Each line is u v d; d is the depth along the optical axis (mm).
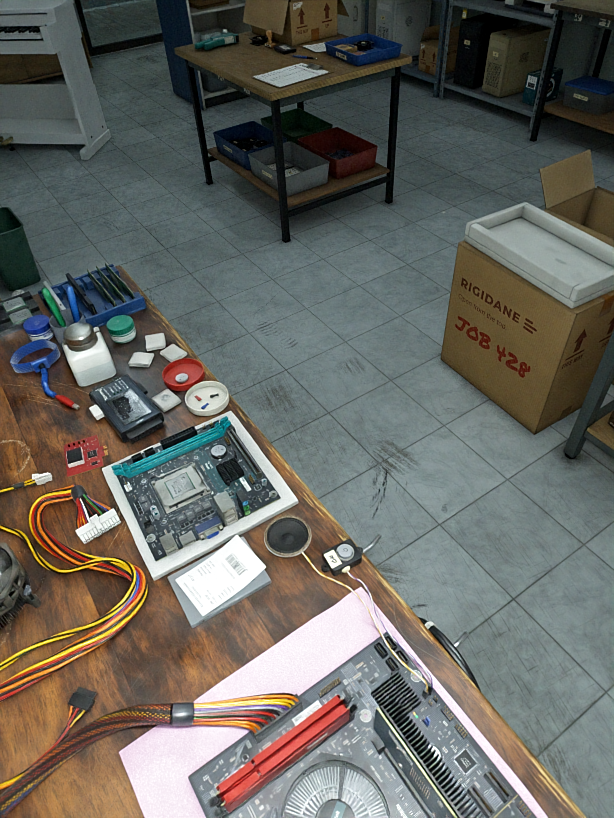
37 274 2869
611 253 1762
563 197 2145
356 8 4726
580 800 1285
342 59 2769
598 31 3707
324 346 2435
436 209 3228
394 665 582
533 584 1646
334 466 1981
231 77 2710
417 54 4872
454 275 2055
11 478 797
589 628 1551
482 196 3310
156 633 633
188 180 3650
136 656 617
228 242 3082
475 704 568
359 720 549
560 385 1901
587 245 1826
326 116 4322
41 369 940
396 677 563
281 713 534
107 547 713
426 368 2308
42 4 3546
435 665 595
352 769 480
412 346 2408
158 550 691
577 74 3959
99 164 3895
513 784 510
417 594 1642
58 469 804
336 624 619
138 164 3864
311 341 2463
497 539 1753
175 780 524
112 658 616
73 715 573
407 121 4174
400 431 2079
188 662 610
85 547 714
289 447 2051
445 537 1767
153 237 3159
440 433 2063
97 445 830
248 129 3484
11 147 4140
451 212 3196
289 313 2611
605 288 1704
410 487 1904
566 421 2075
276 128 2639
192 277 2859
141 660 613
